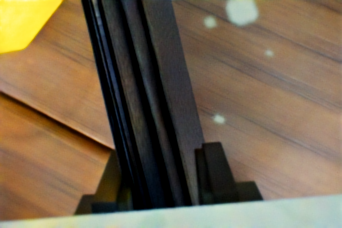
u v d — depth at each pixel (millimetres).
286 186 175
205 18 175
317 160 172
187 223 60
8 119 195
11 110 195
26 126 194
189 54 177
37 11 167
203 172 118
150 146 120
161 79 138
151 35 137
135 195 115
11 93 193
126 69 115
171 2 175
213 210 63
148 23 137
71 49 186
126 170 114
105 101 110
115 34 113
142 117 119
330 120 170
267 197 177
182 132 148
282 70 171
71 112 189
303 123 172
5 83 193
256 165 177
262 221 59
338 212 60
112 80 109
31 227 63
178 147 139
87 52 185
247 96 175
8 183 198
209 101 178
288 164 174
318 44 168
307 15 167
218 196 101
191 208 64
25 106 196
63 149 191
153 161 120
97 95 186
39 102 191
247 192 121
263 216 60
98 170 189
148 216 63
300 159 173
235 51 174
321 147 171
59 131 192
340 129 169
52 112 191
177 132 141
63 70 188
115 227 60
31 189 196
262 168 176
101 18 108
